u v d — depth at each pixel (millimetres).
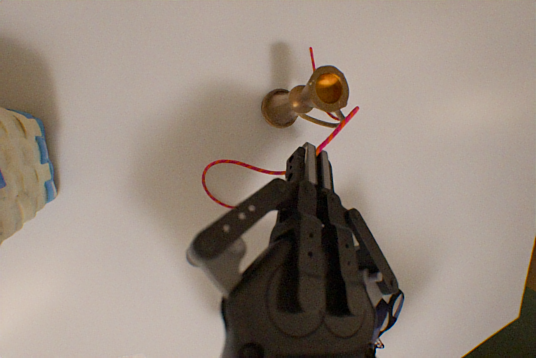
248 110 242
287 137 261
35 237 203
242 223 84
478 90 346
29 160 153
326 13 240
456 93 328
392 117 297
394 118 298
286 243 91
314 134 269
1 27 161
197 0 201
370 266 111
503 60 351
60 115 188
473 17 307
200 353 297
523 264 594
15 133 140
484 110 363
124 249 235
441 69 308
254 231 275
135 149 218
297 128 262
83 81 188
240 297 70
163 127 221
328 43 249
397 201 334
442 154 345
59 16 169
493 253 509
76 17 173
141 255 243
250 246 278
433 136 329
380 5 256
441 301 470
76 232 216
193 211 249
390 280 106
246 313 67
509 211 485
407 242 365
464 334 581
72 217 211
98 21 179
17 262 202
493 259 518
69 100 188
